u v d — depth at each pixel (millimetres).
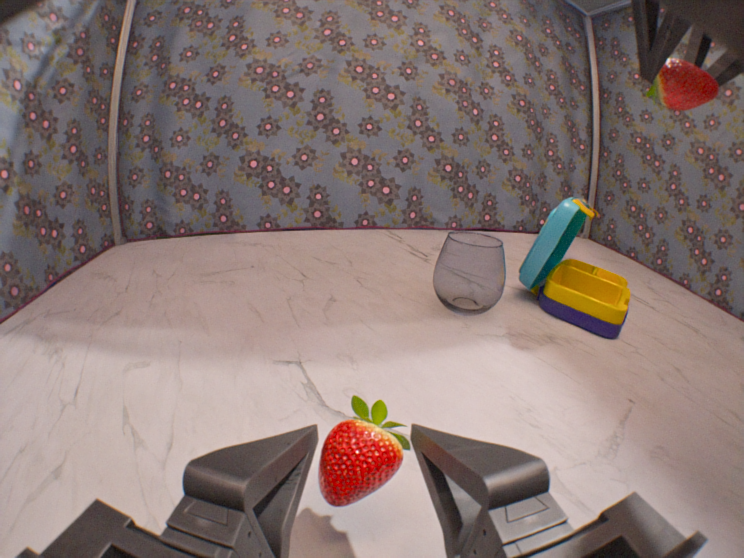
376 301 389
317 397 222
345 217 740
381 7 541
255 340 287
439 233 766
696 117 349
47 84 211
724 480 63
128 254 519
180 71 496
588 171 858
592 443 154
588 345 286
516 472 55
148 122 536
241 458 66
